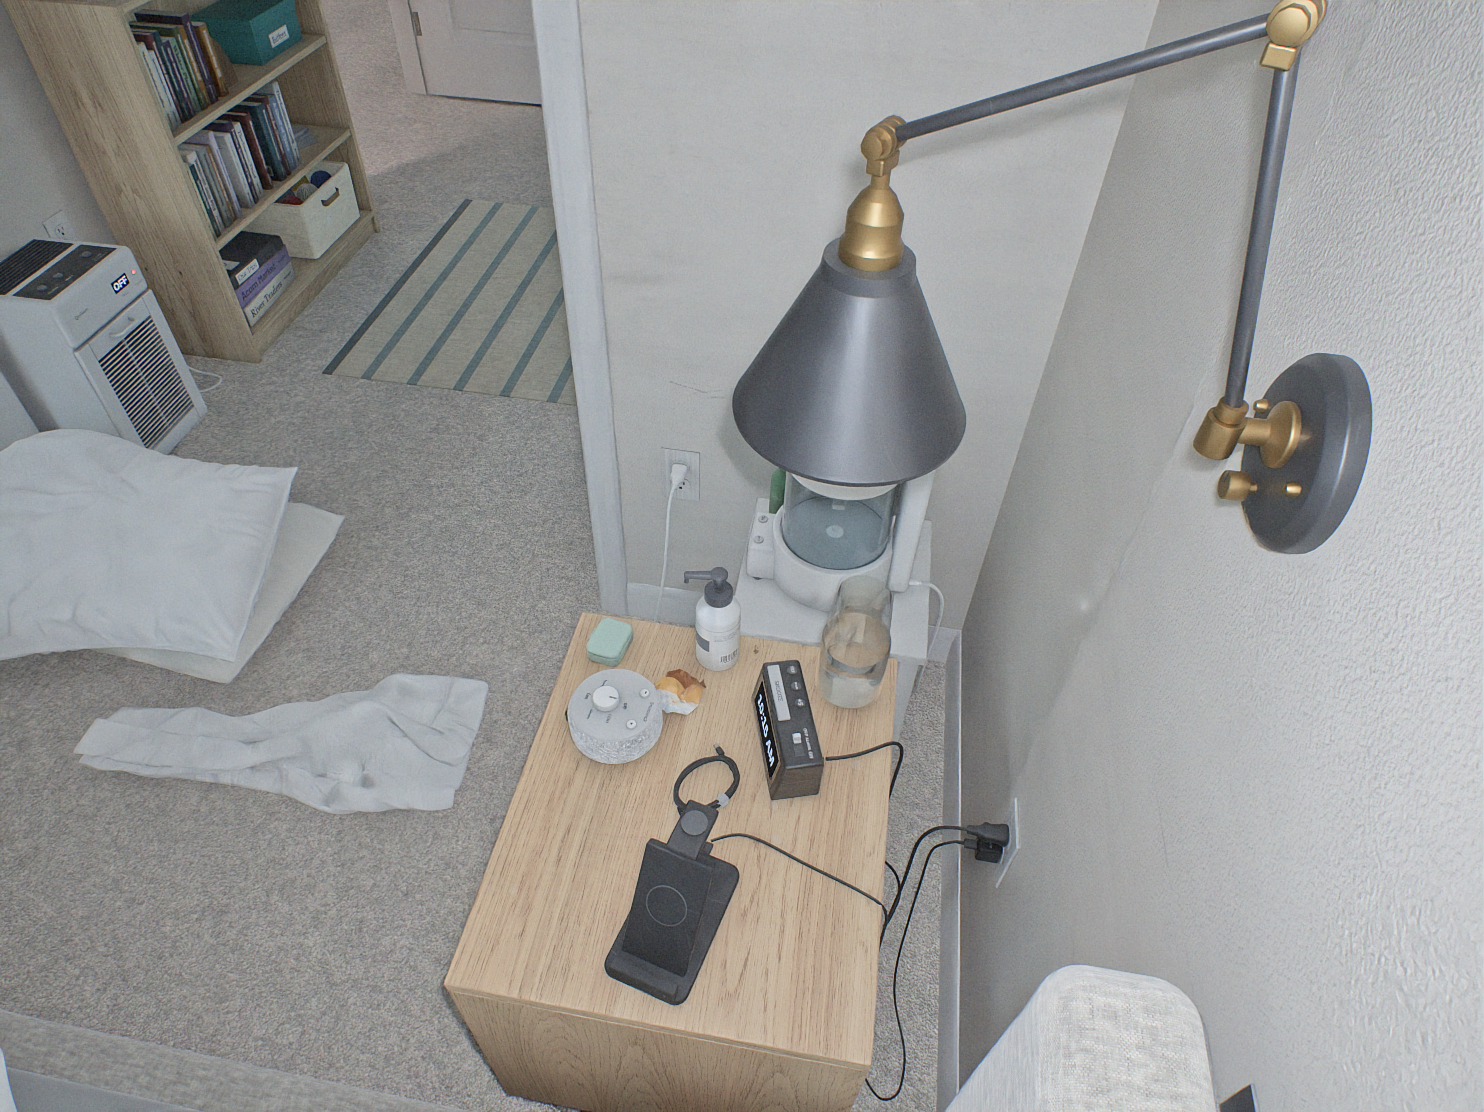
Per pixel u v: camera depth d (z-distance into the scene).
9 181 2.034
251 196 2.439
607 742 1.068
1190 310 0.802
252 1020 1.389
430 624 1.926
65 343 1.929
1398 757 0.437
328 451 2.295
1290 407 0.537
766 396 0.662
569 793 1.078
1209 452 0.556
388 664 1.852
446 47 3.713
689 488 1.681
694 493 1.688
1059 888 0.944
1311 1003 0.477
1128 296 0.998
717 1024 0.908
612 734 1.071
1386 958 0.424
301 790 1.615
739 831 1.051
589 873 1.012
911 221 1.265
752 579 1.467
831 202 1.264
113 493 1.697
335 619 1.928
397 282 2.841
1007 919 1.139
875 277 0.600
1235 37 0.432
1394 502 0.468
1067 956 0.887
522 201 3.245
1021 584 1.337
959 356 1.401
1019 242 1.260
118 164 2.169
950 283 1.319
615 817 1.058
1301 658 0.538
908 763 1.728
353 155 2.877
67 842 1.574
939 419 0.657
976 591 1.722
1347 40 0.583
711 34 1.138
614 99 1.214
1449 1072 0.374
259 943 1.468
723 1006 0.920
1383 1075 0.414
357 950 1.465
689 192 1.288
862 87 1.153
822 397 0.633
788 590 1.422
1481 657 0.391
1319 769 0.502
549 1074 1.113
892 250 0.600
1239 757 0.597
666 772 1.100
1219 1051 0.566
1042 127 1.150
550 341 2.643
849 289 0.606
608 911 0.983
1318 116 0.610
